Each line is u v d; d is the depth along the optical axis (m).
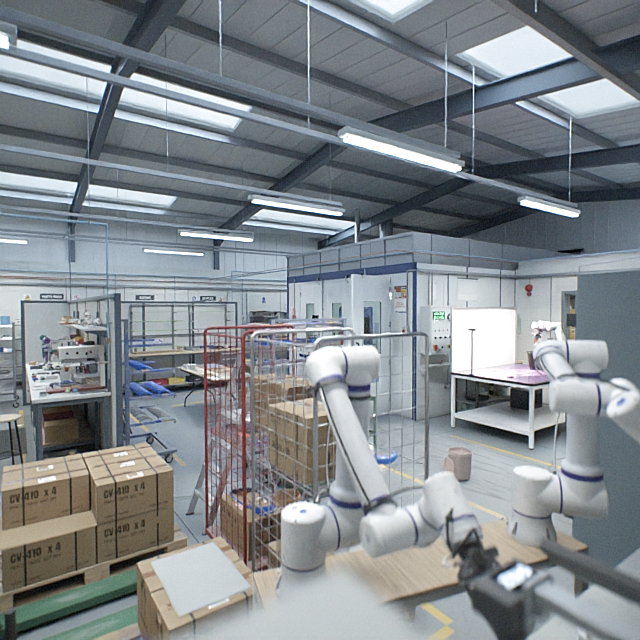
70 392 4.868
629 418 1.158
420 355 7.097
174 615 1.914
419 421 7.023
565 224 12.452
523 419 6.224
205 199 10.577
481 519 3.767
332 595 0.236
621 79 3.001
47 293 10.597
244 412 2.712
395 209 12.186
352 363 1.510
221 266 13.261
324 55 5.342
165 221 12.231
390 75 5.764
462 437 6.149
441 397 7.421
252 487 2.622
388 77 5.831
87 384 5.185
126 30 5.106
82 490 3.049
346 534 1.549
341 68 5.669
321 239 15.364
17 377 9.827
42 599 2.619
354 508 1.558
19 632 2.467
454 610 2.635
